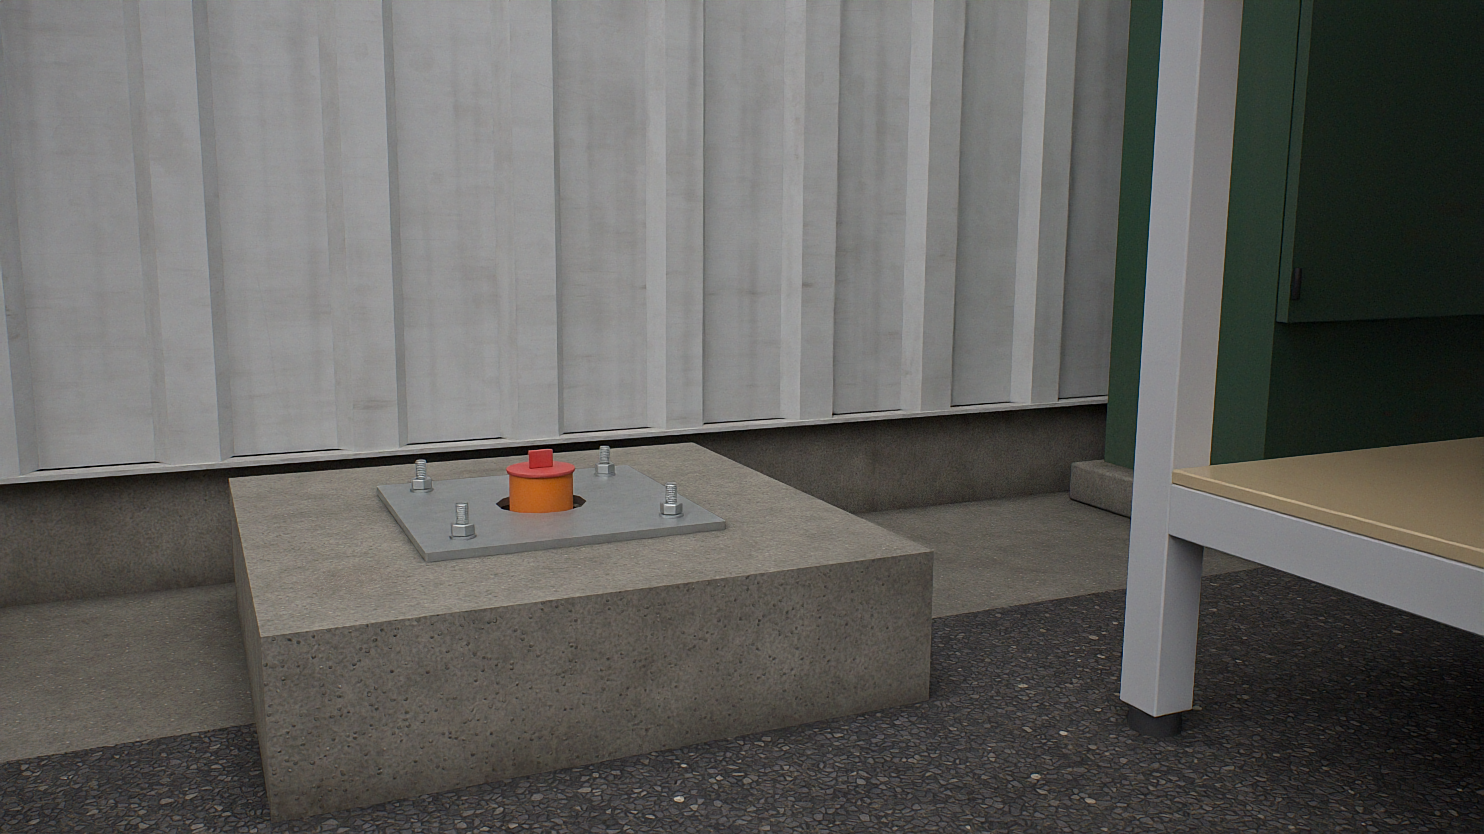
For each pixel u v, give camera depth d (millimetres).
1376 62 1548
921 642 1088
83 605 1347
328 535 1116
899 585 1069
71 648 1215
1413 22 1565
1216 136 947
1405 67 1571
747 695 1021
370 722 891
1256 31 1566
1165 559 994
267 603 921
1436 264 1653
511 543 1063
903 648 1081
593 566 1024
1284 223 1547
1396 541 801
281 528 1139
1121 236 1812
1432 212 1634
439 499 1223
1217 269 969
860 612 1056
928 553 1076
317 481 1338
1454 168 1639
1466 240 1671
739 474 1389
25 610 1329
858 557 1056
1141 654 1025
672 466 1430
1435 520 820
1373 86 1552
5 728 1027
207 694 1102
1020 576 1480
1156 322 986
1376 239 1597
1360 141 1557
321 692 872
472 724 924
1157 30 1721
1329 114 1528
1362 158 1564
